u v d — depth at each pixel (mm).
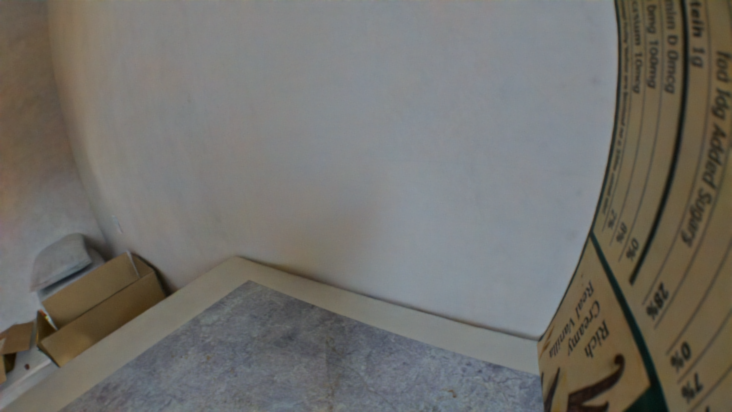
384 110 192
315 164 257
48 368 1035
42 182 1498
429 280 233
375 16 159
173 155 439
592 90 98
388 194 223
